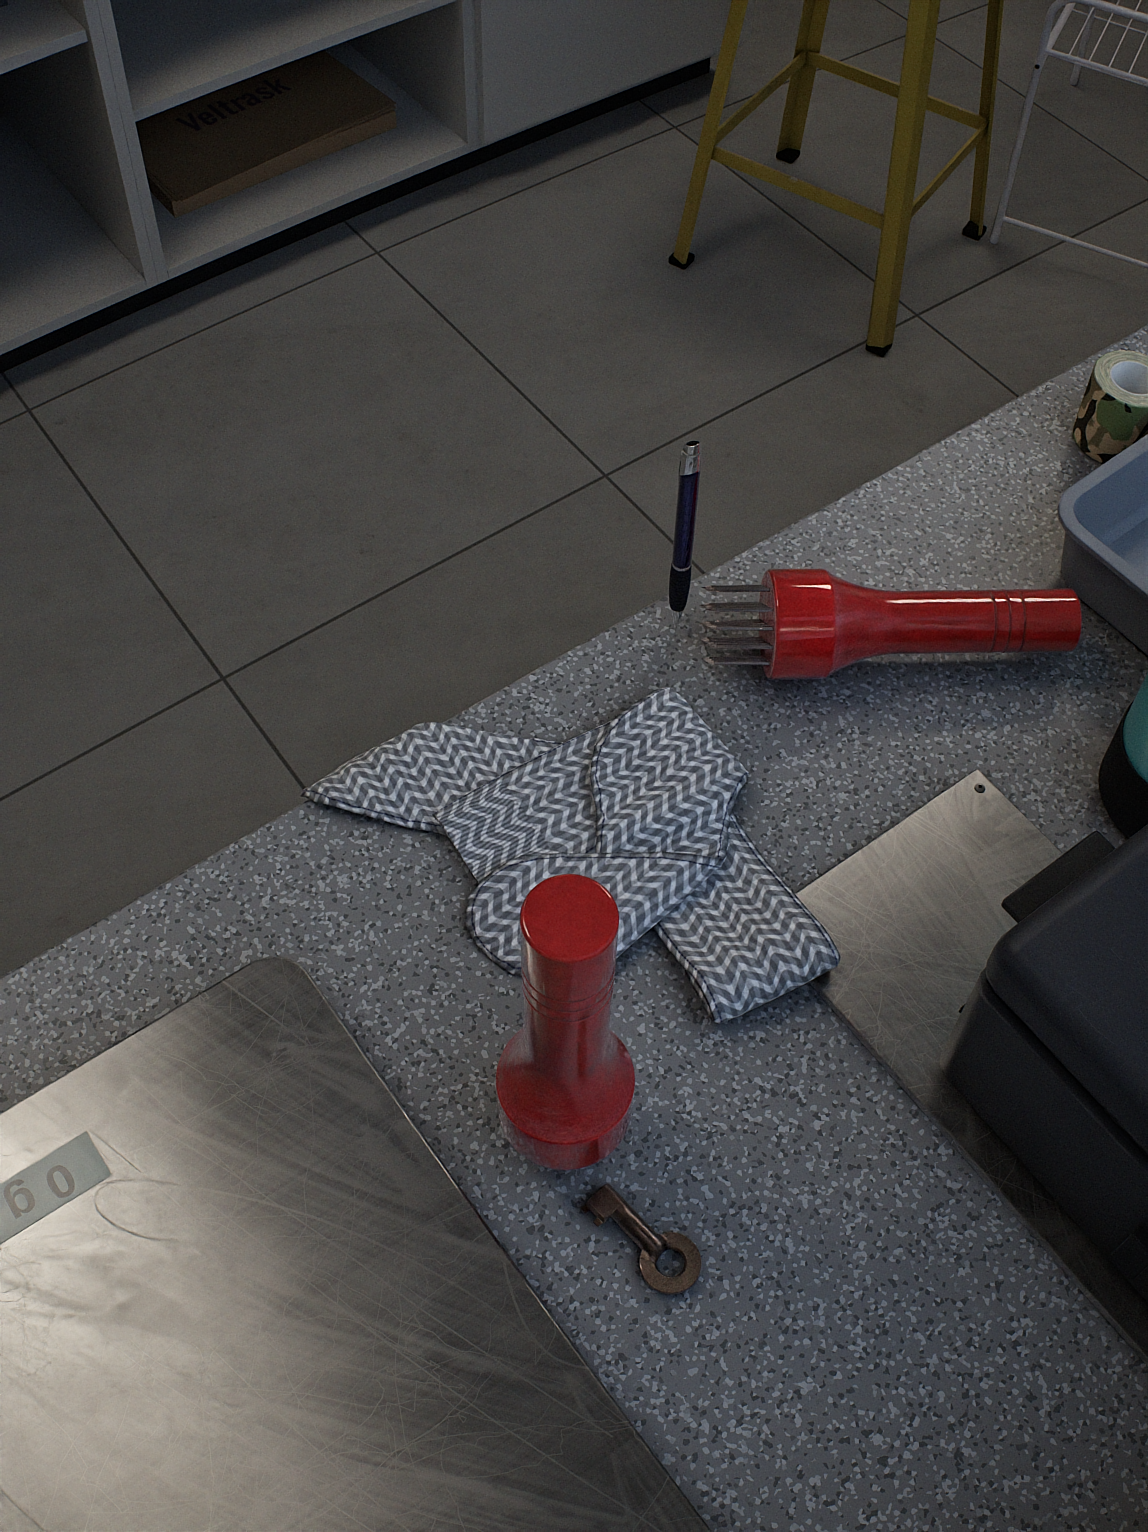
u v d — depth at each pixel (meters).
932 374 2.322
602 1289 0.669
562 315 2.380
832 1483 0.623
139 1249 0.644
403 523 2.133
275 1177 0.664
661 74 2.619
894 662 0.865
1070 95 2.767
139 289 2.277
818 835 0.801
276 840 0.794
